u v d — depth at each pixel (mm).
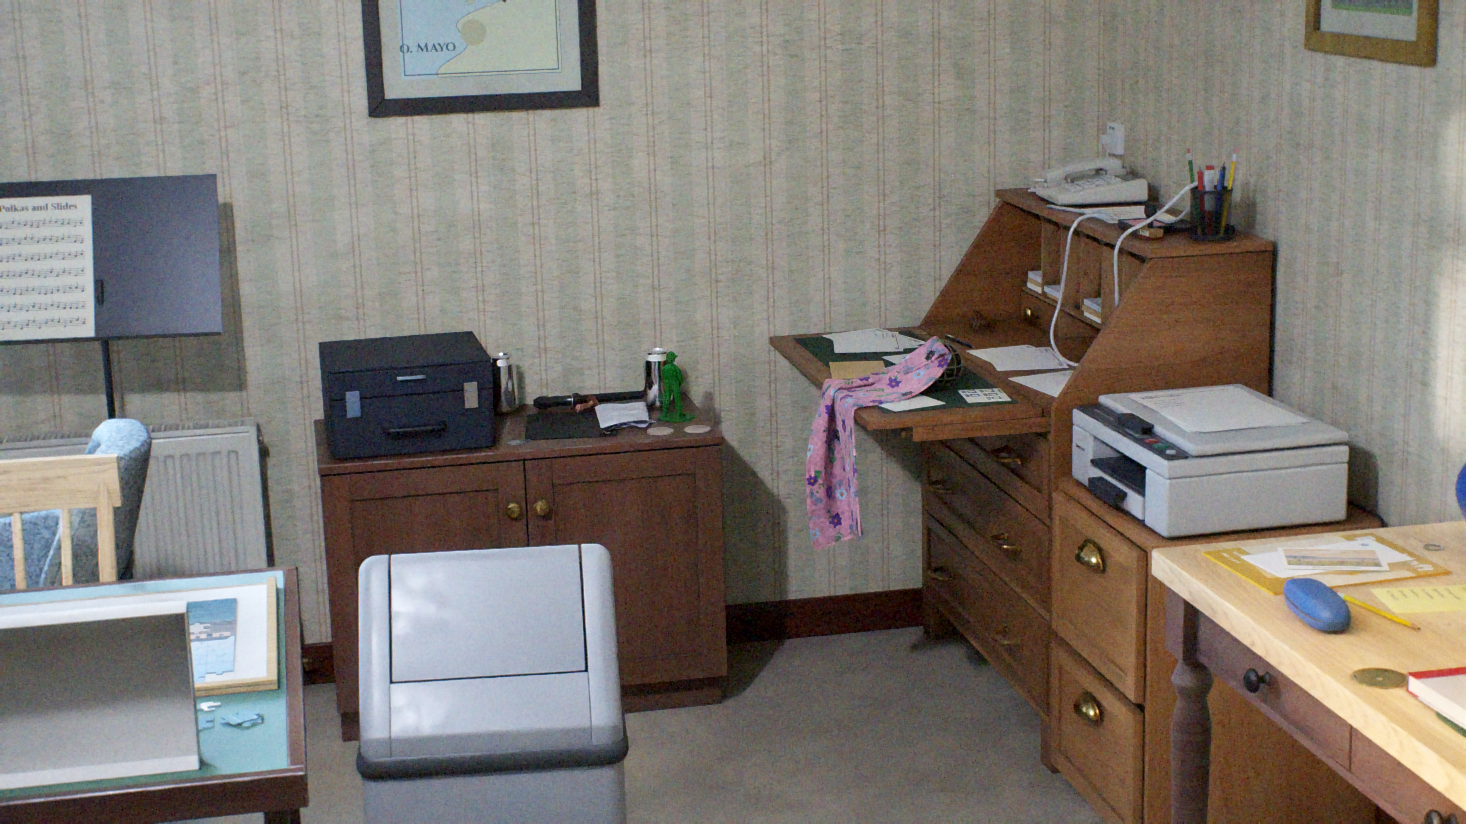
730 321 4988
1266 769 3878
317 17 4652
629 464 4558
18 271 4404
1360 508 3852
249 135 4678
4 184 4427
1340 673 2742
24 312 4395
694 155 4885
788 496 5111
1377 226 3814
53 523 4082
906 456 5149
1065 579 4142
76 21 4555
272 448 4839
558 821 2926
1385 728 2592
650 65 4820
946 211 5034
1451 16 3522
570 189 4845
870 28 4902
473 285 4849
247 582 3338
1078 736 4135
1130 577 3787
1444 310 3612
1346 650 2823
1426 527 3345
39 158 4601
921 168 4999
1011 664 4536
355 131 4722
